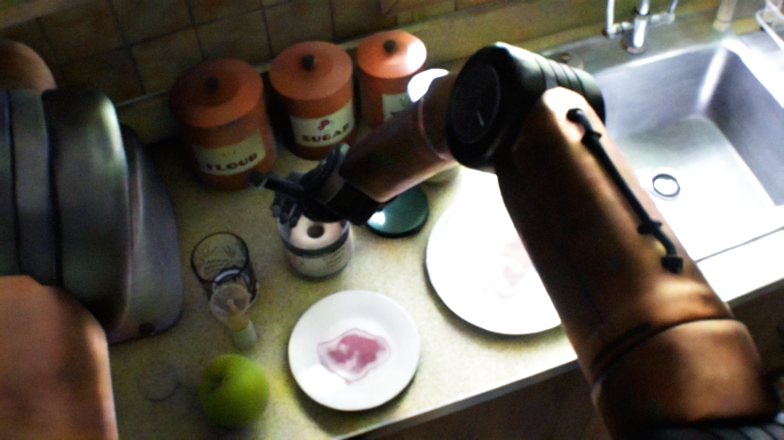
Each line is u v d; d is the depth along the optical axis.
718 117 1.484
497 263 1.125
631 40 1.359
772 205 1.380
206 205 1.221
